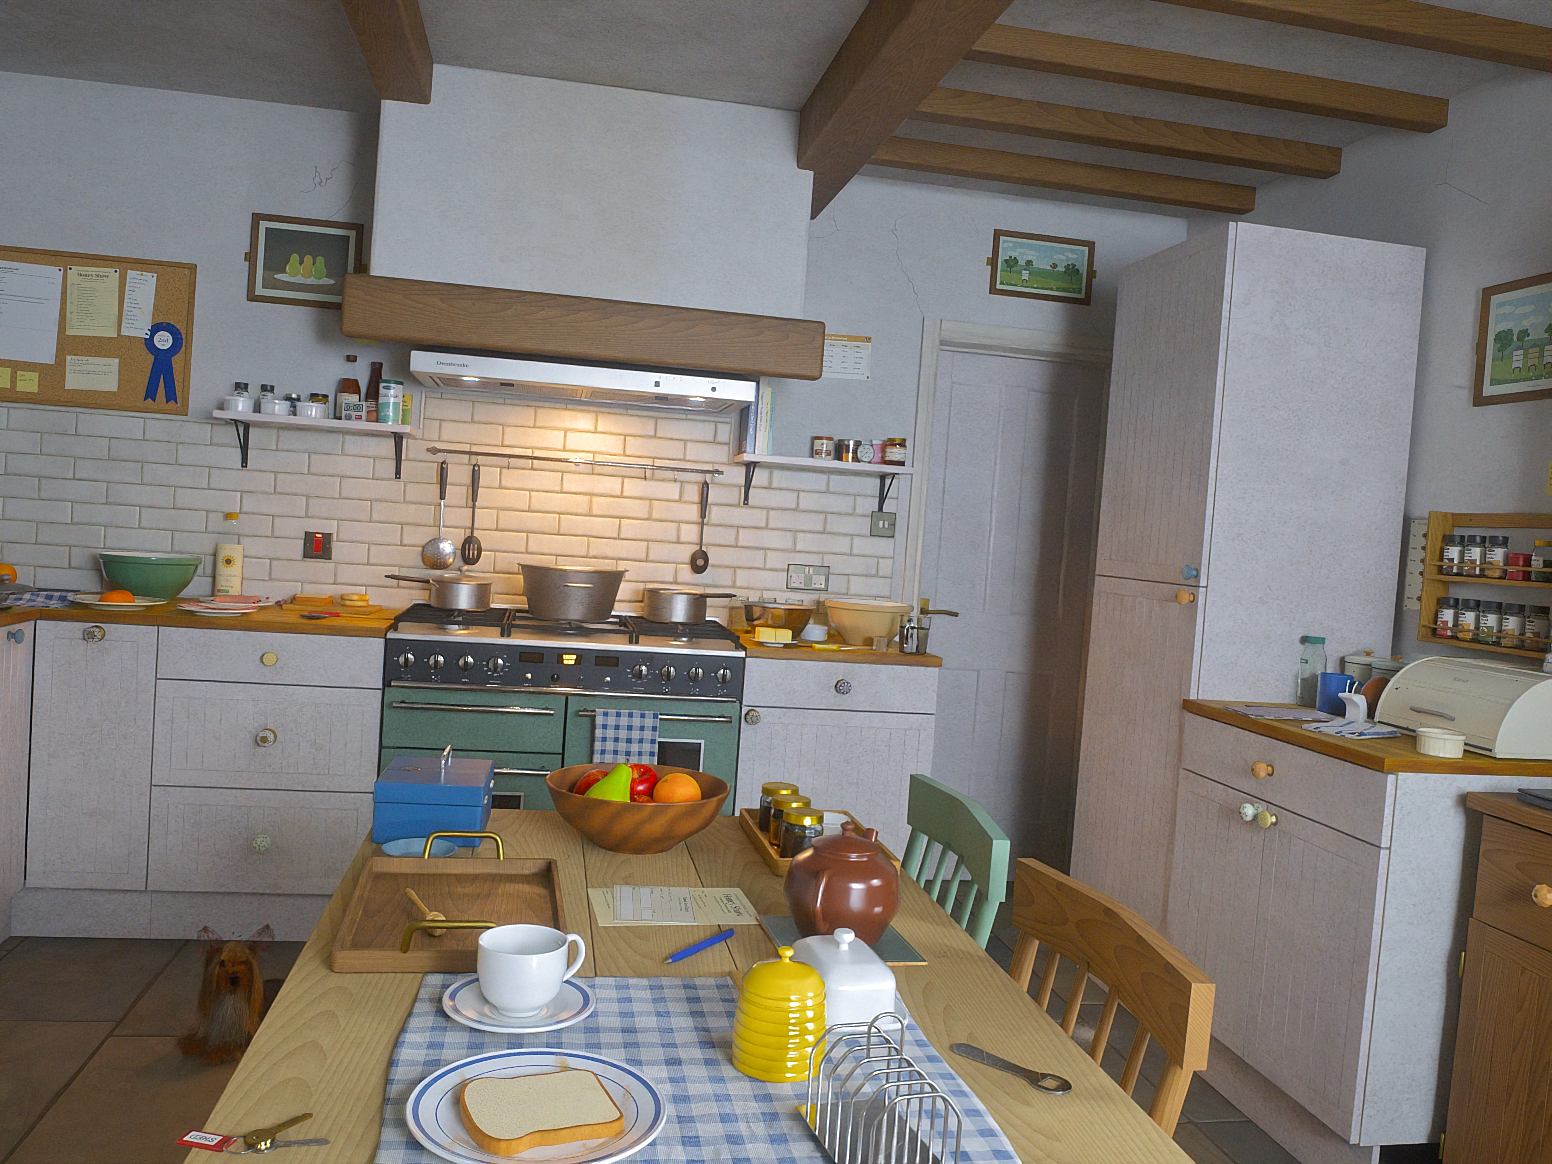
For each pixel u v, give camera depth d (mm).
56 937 3294
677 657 3477
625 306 3452
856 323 4160
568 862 1747
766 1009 1093
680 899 1609
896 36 2547
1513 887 2168
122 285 3718
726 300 3526
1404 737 2596
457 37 3157
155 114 3721
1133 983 1198
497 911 1492
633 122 3451
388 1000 1214
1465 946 2343
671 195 3481
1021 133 3380
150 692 3256
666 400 3681
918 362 4206
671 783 1878
